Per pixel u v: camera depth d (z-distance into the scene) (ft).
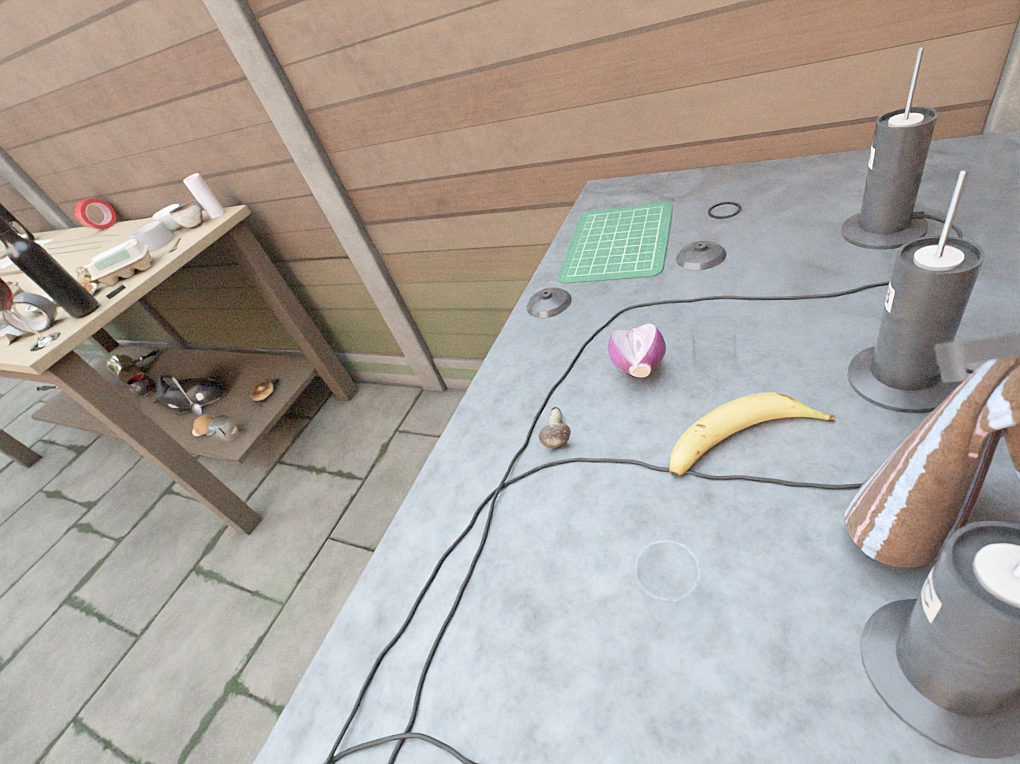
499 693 1.483
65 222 7.174
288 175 5.092
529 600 1.653
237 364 7.511
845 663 1.302
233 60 4.378
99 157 5.991
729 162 3.499
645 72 3.299
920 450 1.207
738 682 1.337
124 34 4.610
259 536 5.806
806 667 1.319
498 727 1.423
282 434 7.021
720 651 1.398
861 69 2.897
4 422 9.791
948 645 1.018
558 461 1.997
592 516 1.802
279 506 6.054
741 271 2.513
